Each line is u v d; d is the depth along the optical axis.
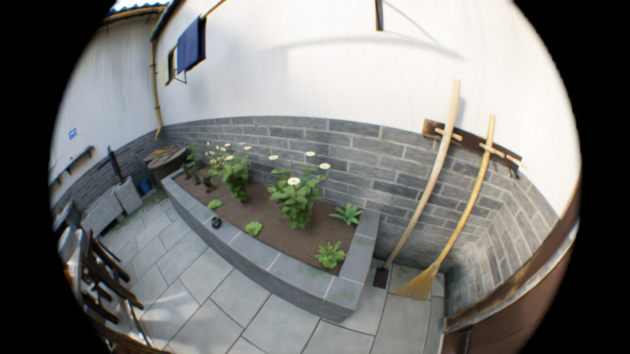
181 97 1.156
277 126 0.842
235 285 0.848
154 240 1.006
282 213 0.887
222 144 1.165
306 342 0.571
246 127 0.946
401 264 0.961
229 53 0.694
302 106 0.715
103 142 0.772
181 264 0.887
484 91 0.302
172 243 1.039
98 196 0.766
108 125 0.793
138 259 0.754
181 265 0.879
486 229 0.524
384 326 0.614
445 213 0.638
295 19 0.474
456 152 0.491
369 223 0.759
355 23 0.408
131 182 1.232
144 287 0.569
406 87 0.476
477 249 0.549
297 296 0.576
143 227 1.101
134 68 0.852
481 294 0.345
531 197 0.211
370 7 0.338
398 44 0.394
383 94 0.534
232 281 0.871
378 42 0.423
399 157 0.637
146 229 1.091
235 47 0.658
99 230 0.619
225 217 0.840
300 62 0.596
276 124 0.835
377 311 0.708
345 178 0.820
